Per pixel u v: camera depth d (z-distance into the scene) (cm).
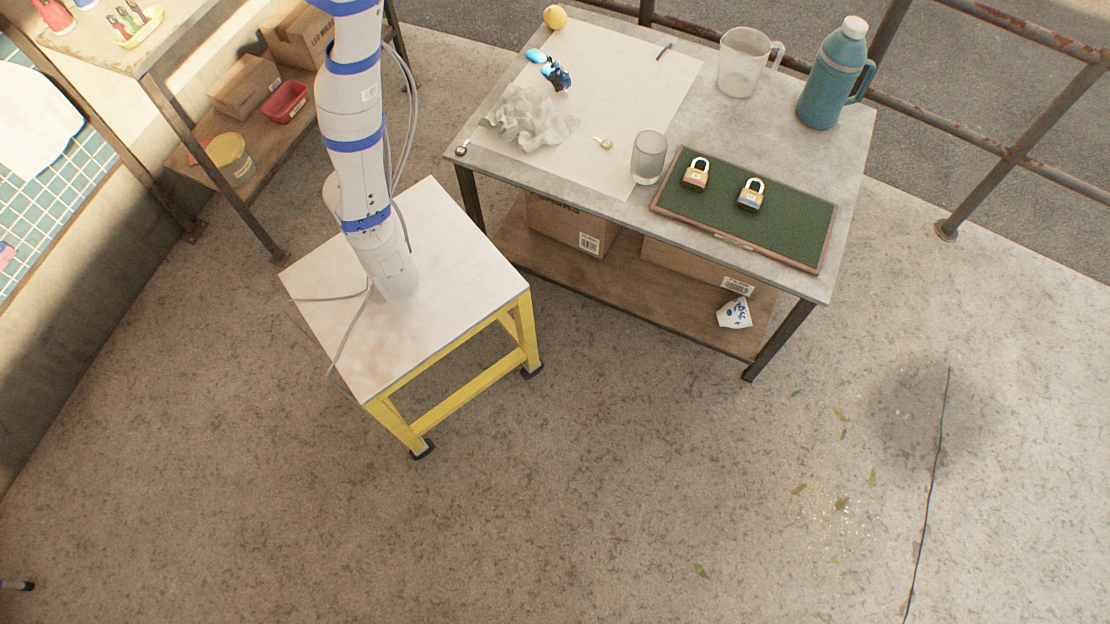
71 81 133.0
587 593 145.7
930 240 187.6
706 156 131.0
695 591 145.0
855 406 164.3
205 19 164.6
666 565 148.1
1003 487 151.8
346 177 85.3
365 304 120.0
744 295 163.1
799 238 121.7
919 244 186.9
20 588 139.7
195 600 144.0
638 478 157.9
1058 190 197.2
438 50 228.5
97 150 144.9
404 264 113.3
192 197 192.1
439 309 119.8
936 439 159.0
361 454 161.9
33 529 151.0
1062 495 149.5
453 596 145.8
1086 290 178.3
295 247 190.8
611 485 157.3
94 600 142.8
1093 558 141.3
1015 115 213.7
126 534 151.2
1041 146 206.6
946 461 156.1
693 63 145.7
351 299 121.2
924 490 153.0
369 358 115.7
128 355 175.5
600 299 166.1
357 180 86.4
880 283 180.9
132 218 170.7
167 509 154.7
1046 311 175.3
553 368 171.6
